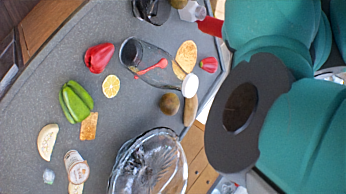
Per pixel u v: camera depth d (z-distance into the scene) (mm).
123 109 661
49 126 481
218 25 671
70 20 442
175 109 726
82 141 582
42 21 638
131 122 702
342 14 52
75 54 492
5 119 395
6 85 438
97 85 567
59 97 454
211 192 1447
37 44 498
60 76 479
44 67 441
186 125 896
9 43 709
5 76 460
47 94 465
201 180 1544
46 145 480
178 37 739
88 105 484
